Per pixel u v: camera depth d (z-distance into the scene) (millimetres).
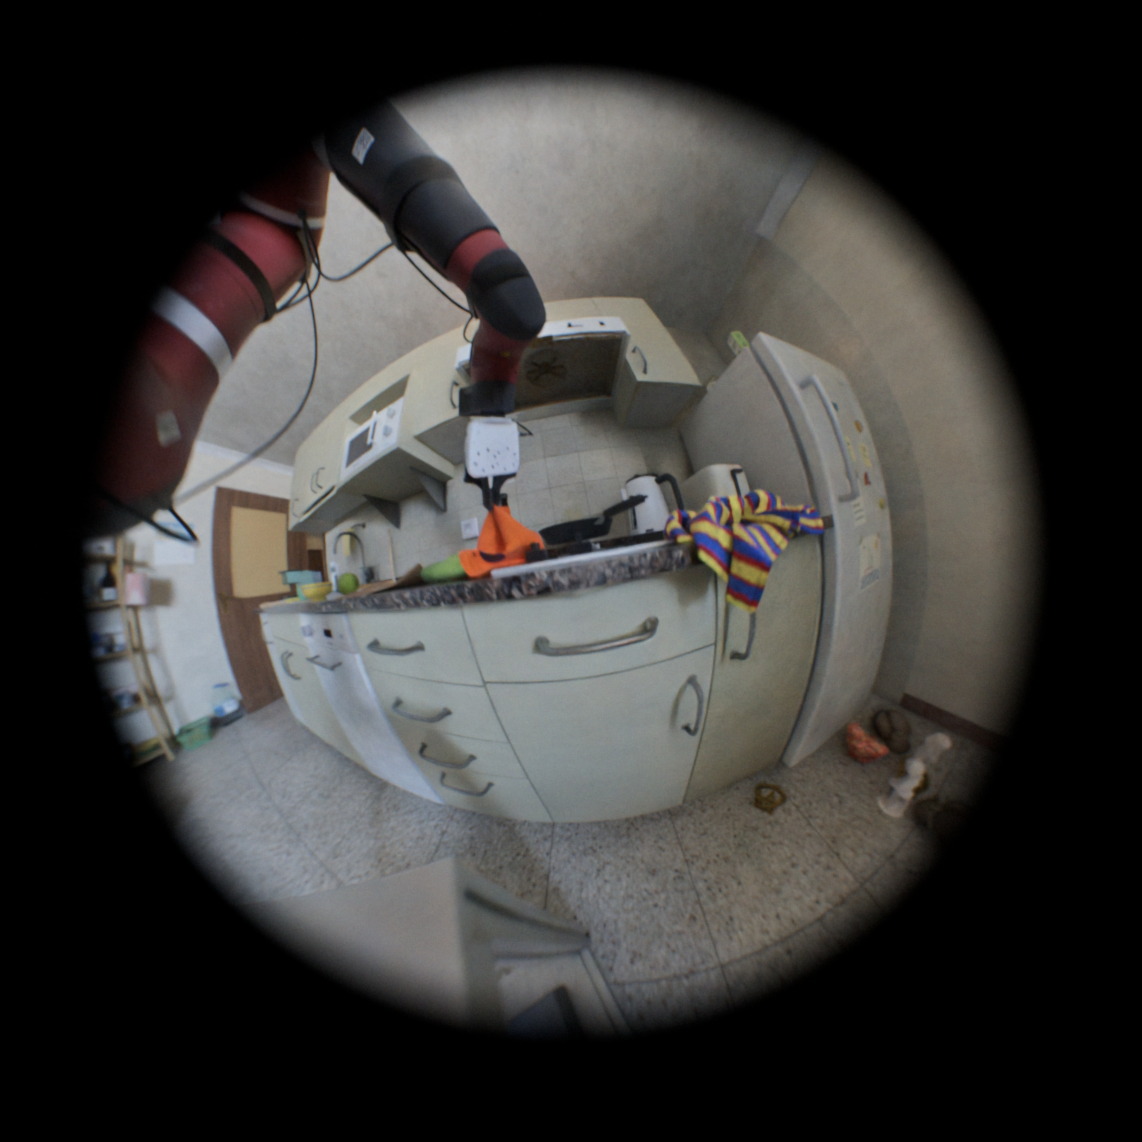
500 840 244
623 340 416
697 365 788
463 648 280
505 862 179
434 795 295
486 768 285
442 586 239
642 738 265
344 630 289
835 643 195
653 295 566
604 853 201
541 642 257
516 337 156
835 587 207
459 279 79
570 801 276
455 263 64
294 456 817
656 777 263
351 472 510
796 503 299
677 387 513
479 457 298
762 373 256
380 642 294
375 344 517
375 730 299
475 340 183
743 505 265
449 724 287
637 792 266
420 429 545
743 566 180
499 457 322
